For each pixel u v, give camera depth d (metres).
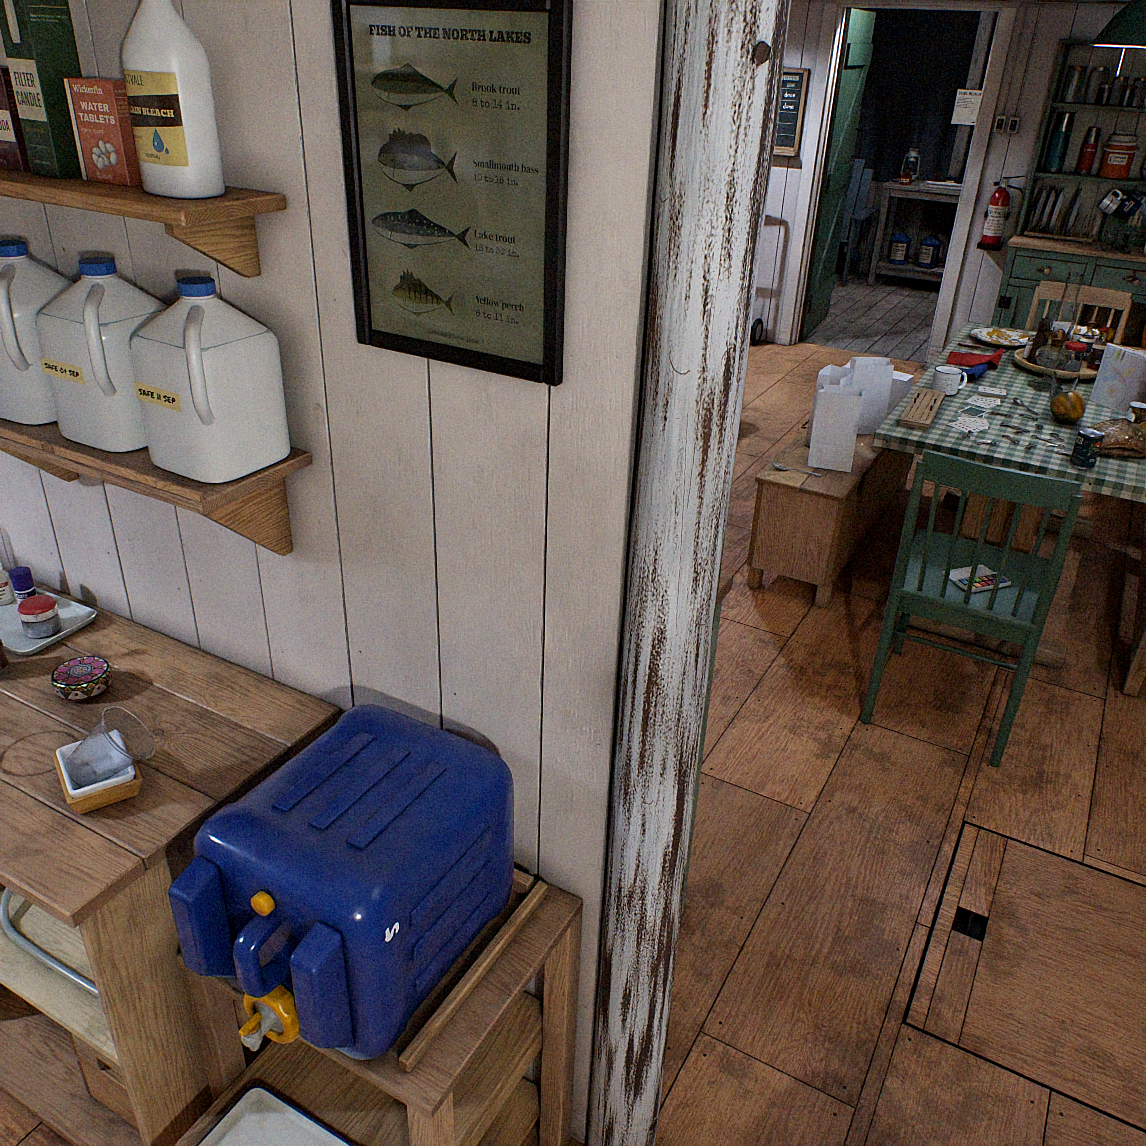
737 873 2.397
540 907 1.494
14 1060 1.809
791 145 5.999
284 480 1.459
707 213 0.957
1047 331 3.520
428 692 1.499
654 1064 1.599
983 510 3.153
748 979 2.129
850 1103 1.889
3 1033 1.856
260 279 1.322
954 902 2.342
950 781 2.725
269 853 1.180
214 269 1.357
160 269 1.410
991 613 2.645
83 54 1.315
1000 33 5.248
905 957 2.195
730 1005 2.070
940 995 2.112
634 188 1.013
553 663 1.345
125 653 1.731
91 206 1.181
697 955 2.179
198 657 1.729
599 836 1.441
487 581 1.344
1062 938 2.259
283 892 1.155
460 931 1.332
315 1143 1.438
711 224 0.962
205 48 1.211
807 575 3.484
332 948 1.112
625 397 1.119
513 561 1.305
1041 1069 1.967
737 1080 1.922
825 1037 2.012
